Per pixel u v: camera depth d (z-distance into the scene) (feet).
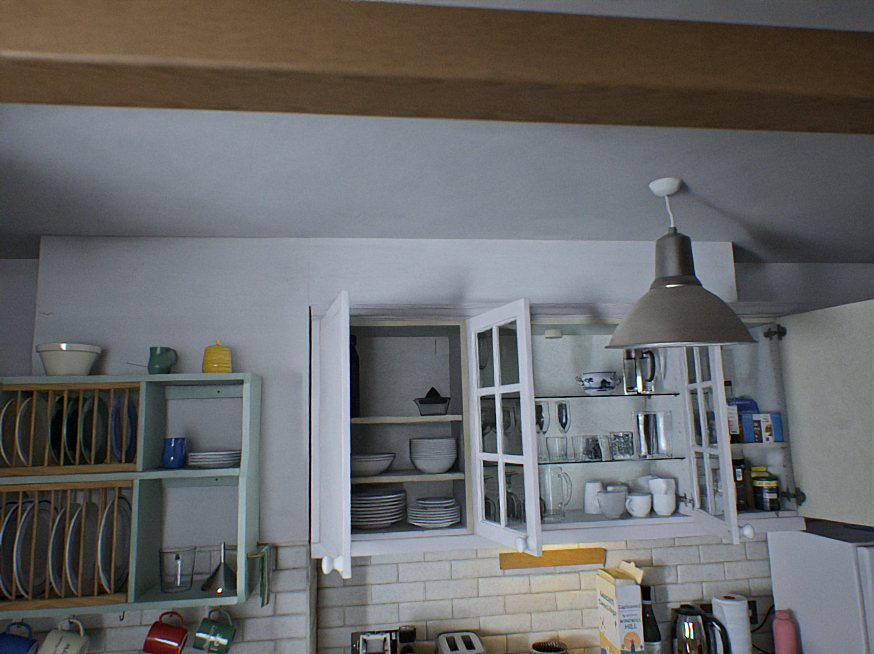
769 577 7.970
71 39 2.817
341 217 6.240
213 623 5.645
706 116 3.523
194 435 6.398
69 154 4.639
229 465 5.949
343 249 6.913
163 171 4.996
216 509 6.315
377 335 7.593
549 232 6.955
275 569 6.291
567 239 7.251
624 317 5.409
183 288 6.616
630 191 5.754
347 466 4.988
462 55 3.063
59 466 5.582
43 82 2.982
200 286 6.643
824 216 6.673
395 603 7.321
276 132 4.388
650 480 7.209
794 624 7.303
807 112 3.512
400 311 6.785
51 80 2.967
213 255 6.713
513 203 5.982
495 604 7.455
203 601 5.456
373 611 7.261
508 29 3.120
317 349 6.709
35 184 5.181
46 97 3.117
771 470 7.577
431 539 6.516
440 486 7.573
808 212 6.522
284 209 5.959
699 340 4.793
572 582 7.615
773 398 7.529
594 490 7.443
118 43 2.843
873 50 3.396
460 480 7.024
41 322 6.375
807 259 8.562
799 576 7.213
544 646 7.211
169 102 3.199
